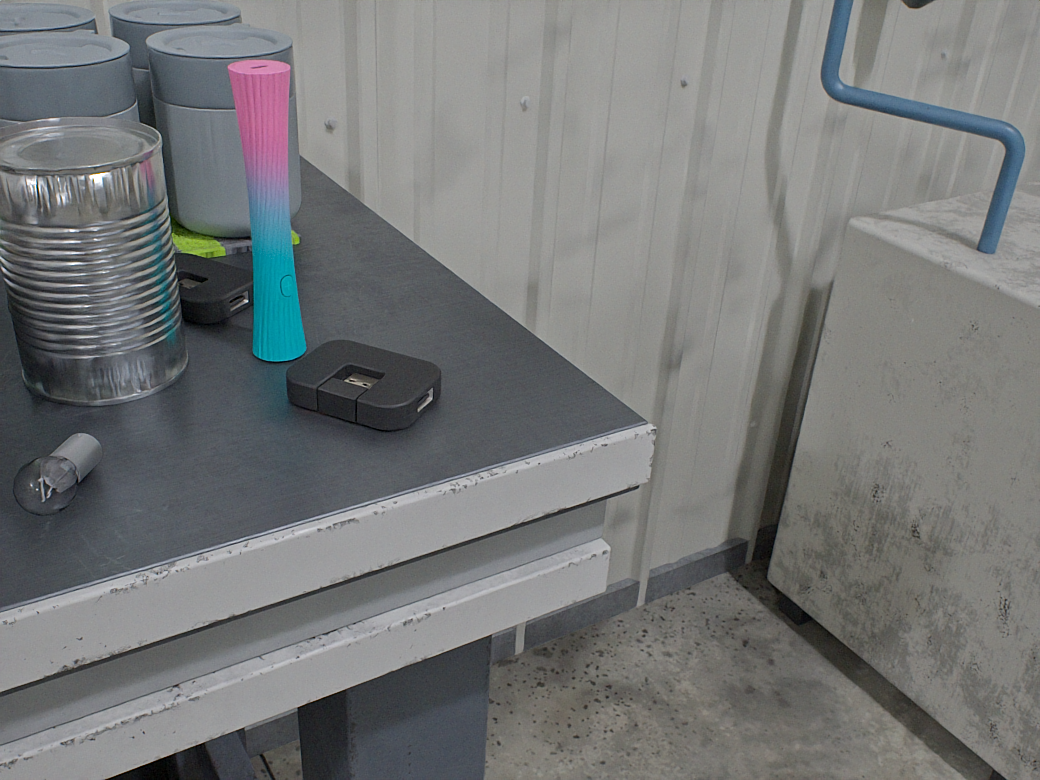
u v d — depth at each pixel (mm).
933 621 1549
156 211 460
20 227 436
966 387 1405
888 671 1653
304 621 453
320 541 412
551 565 512
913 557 1554
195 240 642
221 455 448
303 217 696
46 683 399
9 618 358
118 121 484
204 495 423
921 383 1468
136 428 464
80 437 426
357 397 470
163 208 466
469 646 585
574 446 468
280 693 454
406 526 433
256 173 475
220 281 569
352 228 683
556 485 468
